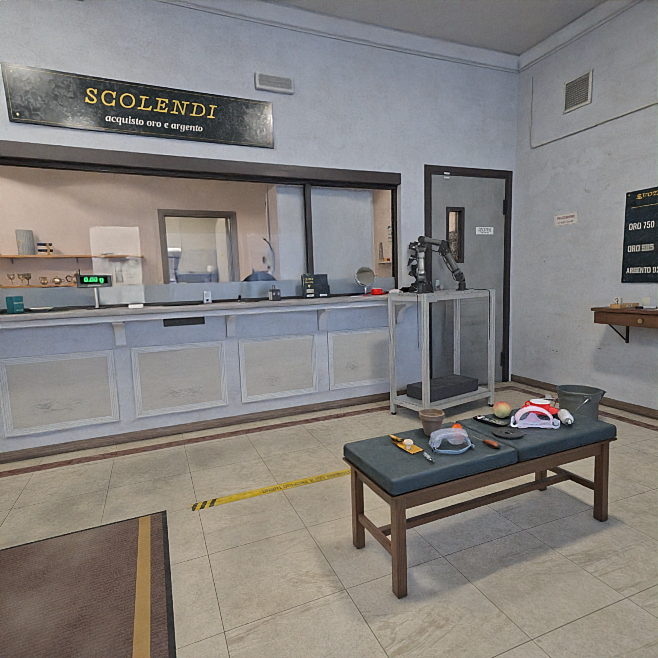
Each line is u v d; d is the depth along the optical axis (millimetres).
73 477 2697
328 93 3602
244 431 3383
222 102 3267
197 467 2760
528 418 1990
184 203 6053
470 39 3884
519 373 4590
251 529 2054
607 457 2008
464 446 1783
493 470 1702
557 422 1958
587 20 3626
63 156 2926
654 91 3253
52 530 2127
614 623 1470
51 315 2786
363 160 3780
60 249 5543
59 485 2598
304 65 3503
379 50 3742
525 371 4515
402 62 3837
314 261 3867
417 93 3923
